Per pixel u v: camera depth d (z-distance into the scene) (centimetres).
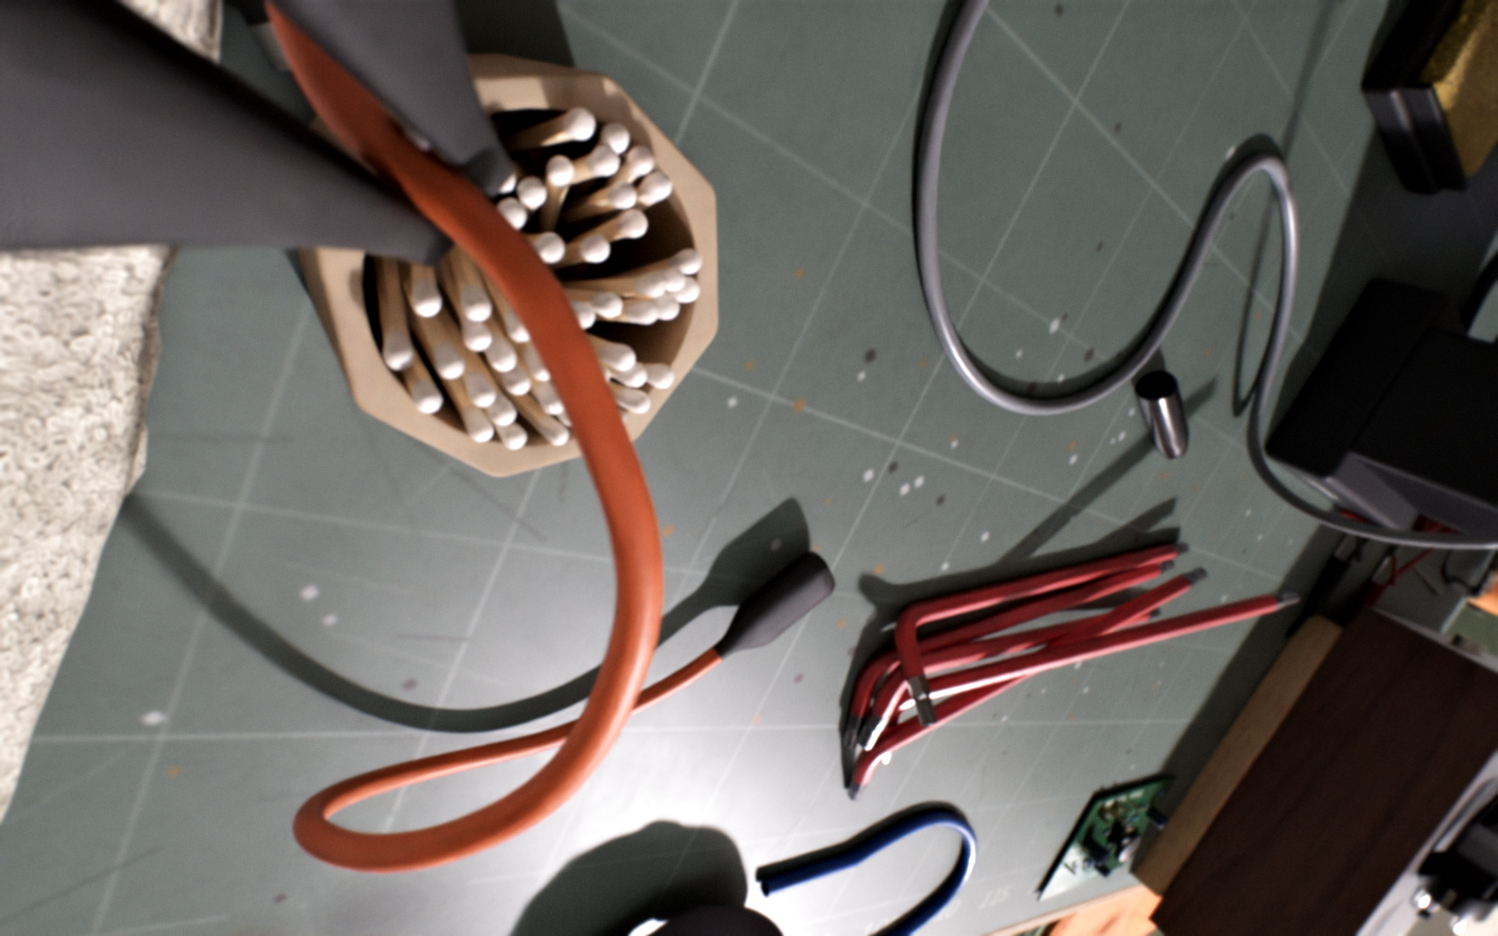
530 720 19.4
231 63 11.1
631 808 22.9
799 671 24.4
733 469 19.4
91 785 14.4
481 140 6.5
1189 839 52.6
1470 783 43.8
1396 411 32.4
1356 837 46.9
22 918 14.8
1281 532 41.8
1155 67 21.3
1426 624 72.5
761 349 18.3
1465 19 25.8
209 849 16.2
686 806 24.2
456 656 17.4
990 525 26.6
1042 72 19.2
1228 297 28.5
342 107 6.6
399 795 18.2
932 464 23.5
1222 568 39.5
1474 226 38.1
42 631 9.3
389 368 10.1
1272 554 42.5
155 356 9.4
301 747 16.3
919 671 24.6
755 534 20.8
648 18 13.9
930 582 26.1
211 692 14.8
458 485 15.7
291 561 14.6
